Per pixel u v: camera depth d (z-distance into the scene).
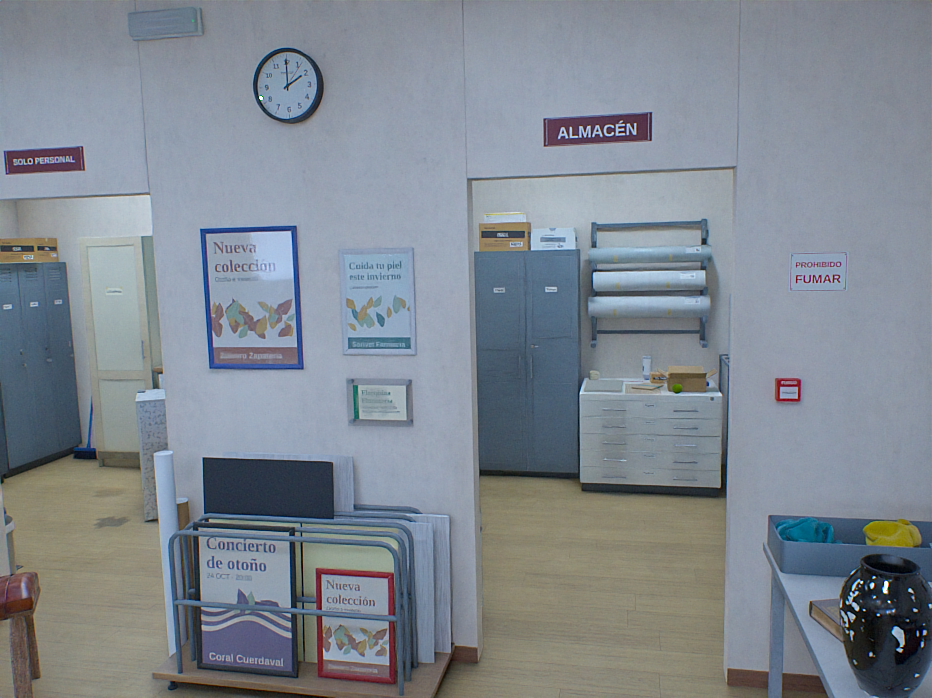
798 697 3.114
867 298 2.923
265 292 3.418
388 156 3.231
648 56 2.972
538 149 3.101
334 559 3.253
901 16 2.780
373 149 3.240
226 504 3.420
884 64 2.811
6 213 7.154
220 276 3.452
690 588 4.128
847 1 2.809
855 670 1.815
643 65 2.980
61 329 7.128
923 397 2.928
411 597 3.198
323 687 3.108
